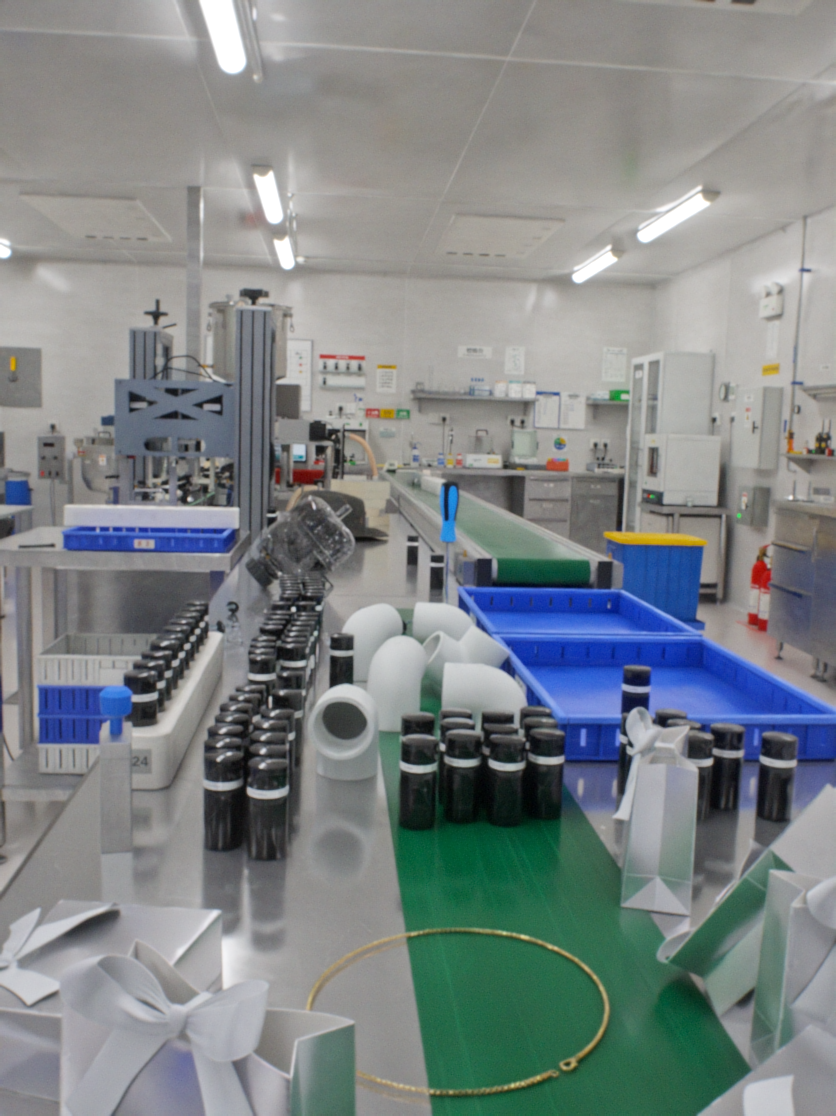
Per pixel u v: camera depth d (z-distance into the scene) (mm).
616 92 3998
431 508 3185
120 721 758
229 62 3648
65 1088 393
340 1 3228
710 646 1359
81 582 3271
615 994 573
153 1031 373
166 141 4894
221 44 3481
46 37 3593
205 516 2684
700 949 562
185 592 3303
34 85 4114
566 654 1375
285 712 878
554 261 7913
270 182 5499
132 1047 378
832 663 4700
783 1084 414
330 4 3253
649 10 3214
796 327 6087
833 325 5757
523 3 3199
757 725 1003
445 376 8945
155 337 3984
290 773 878
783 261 6422
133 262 8578
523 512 8534
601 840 795
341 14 3331
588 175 5287
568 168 5162
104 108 4399
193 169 5419
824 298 5869
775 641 5881
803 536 5022
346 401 8897
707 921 554
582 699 1204
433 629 1344
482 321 8916
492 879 719
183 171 5467
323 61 3766
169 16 3381
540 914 668
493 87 3992
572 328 8990
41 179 5727
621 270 8223
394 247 7542
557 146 4776
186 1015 366
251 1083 348
